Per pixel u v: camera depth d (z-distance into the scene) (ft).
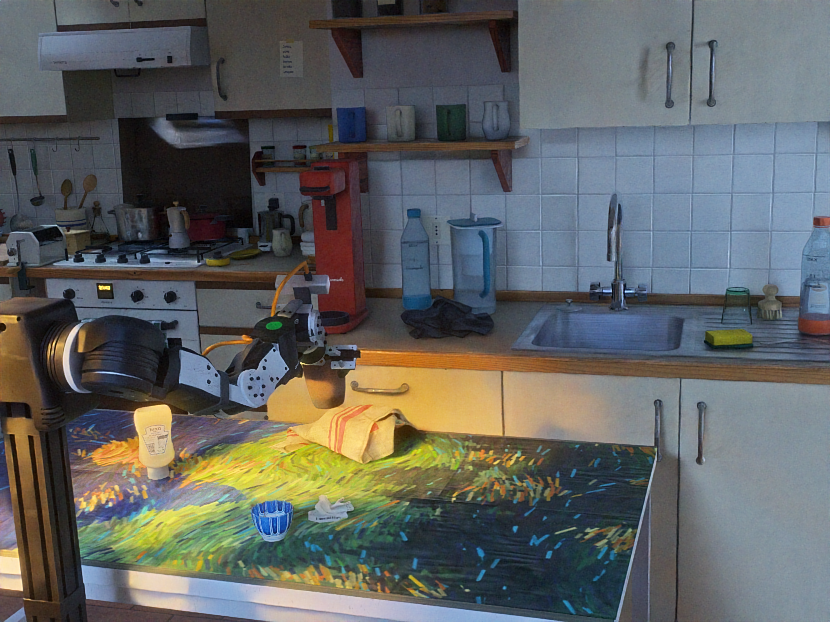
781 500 7.681
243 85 12.284
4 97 13.184
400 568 5.681
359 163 9.727
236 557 5.887
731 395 7.607
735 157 9.026
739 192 9.086
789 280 9.134
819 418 7.475
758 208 9.070
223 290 12.041
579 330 9.242
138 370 4.644
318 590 5.480
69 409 4.832
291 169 13.207
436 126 9.676
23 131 14.439
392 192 9.934
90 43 12.224
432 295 10.025
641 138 9.203
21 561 5.074
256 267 12.080
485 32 9.382
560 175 9.467
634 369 7.691
